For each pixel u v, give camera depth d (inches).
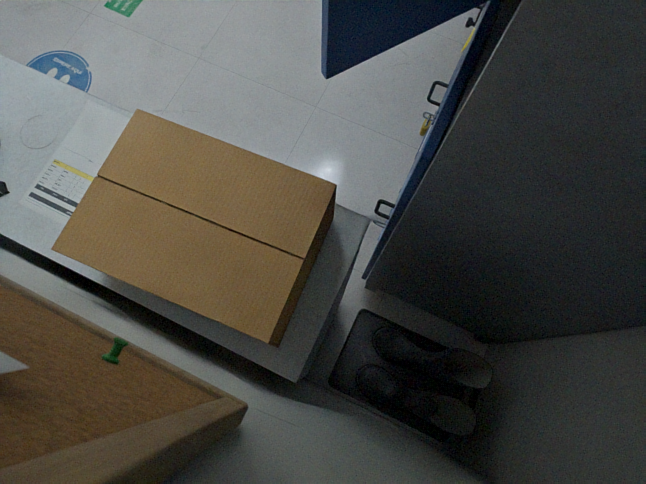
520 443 38.49
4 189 28.11
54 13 71.43
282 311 20.88
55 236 27.49
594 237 21.86
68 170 28.79
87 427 5.05
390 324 56.71
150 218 22.03
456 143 19.97
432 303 48.47
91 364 8.02
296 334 25.74
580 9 11.96
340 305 57.59
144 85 67.43
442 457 39.40
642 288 24.32
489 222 25.41
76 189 28.39
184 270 21.25
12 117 29.97
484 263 31.33
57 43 69.71
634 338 30.11
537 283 30.29
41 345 7.62
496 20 25.00
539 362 41.64
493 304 38.97
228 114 65.94
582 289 27.92
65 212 27.93
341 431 21.28
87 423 5.17
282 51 69.25
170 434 5.74
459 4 24.06
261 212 22.12
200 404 9.22
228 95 66.91
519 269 29.52
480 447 45.87
